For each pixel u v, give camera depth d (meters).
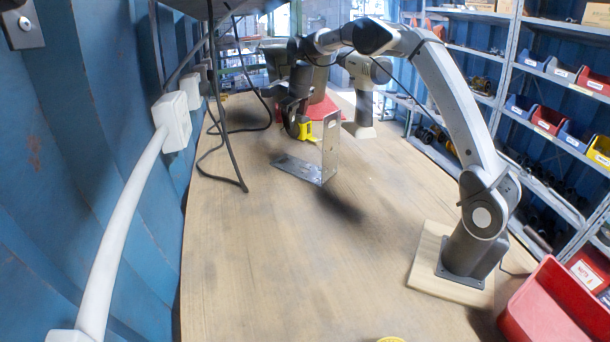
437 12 1.712
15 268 0.053
